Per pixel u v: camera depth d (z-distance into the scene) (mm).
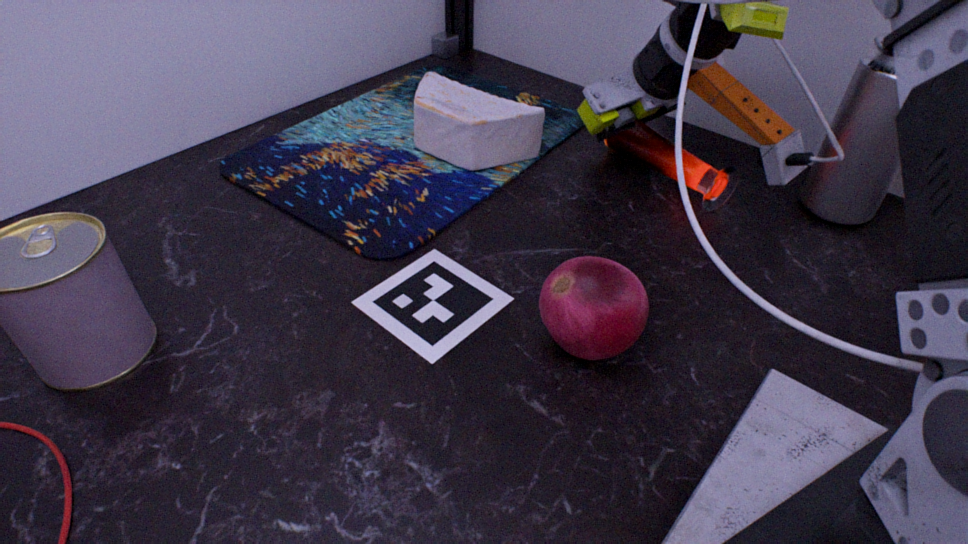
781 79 601
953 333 211
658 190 581
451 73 777
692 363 413
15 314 335
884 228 541
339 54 714
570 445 361
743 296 467
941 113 220
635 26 675
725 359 417
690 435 369
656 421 376
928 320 222
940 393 215
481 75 782
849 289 476
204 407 376
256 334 424
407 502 331
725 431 371
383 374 399
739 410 384
